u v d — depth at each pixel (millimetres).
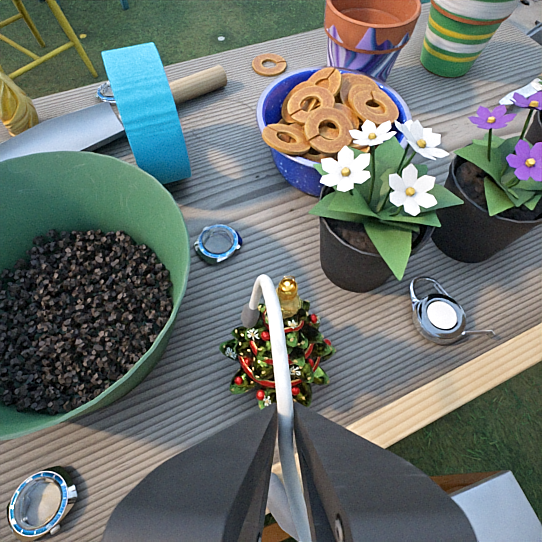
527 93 523
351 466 81
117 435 312
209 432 315
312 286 384
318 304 374
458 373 223
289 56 577
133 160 464
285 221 423
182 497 68
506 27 631
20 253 371
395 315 370
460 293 383
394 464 81
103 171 339
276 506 178
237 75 551
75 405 303
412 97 535
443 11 488
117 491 293
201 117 505
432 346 355
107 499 290
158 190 318
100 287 356
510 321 369
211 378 337
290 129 398
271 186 448
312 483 108
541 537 378
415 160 474
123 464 302
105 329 323
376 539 59
